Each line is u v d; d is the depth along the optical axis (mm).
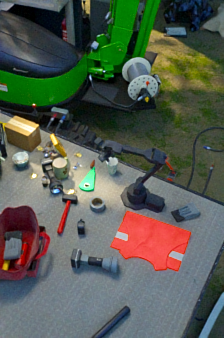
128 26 3971
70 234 2514
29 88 3665
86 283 2293
